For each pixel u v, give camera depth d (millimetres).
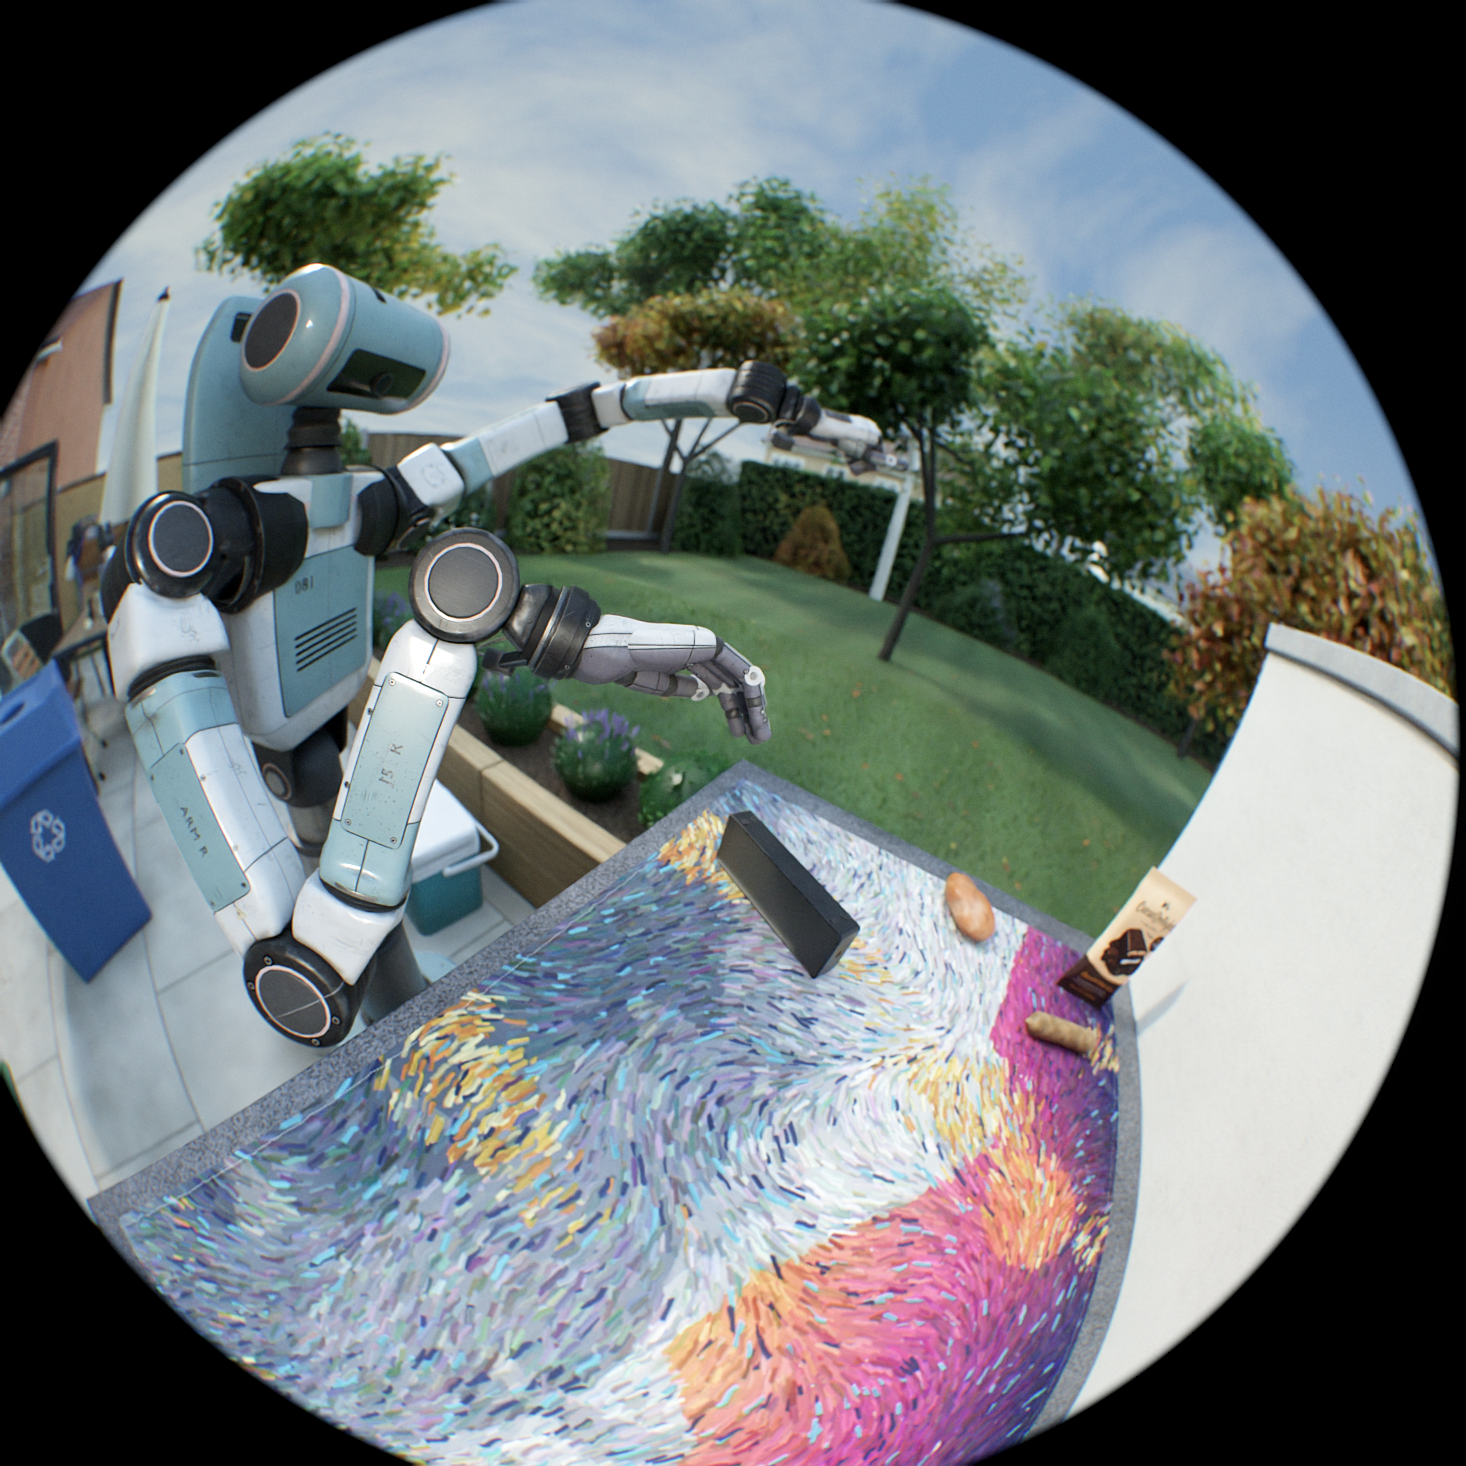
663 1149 227
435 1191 162
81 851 461
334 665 439
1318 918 108
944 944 427
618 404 598
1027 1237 147
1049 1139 224
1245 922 217
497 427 549
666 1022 314
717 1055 297
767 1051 305
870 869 518
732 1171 219
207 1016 653
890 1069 297
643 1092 261
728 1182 212
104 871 552
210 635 210
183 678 186
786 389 514
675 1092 266
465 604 243
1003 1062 301
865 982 375
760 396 490
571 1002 311
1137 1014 334
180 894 887
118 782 1039
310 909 232
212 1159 93
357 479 367
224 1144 109
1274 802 224
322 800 489
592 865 1151
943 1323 101
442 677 253
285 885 247
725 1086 275
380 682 238
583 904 398
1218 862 304
